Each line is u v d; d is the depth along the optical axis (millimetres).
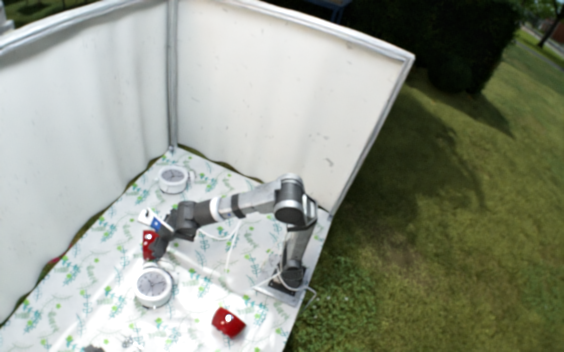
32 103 556
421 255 2003
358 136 931
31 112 561
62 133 687
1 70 444
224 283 885
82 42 612
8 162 537
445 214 2335
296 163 1096
